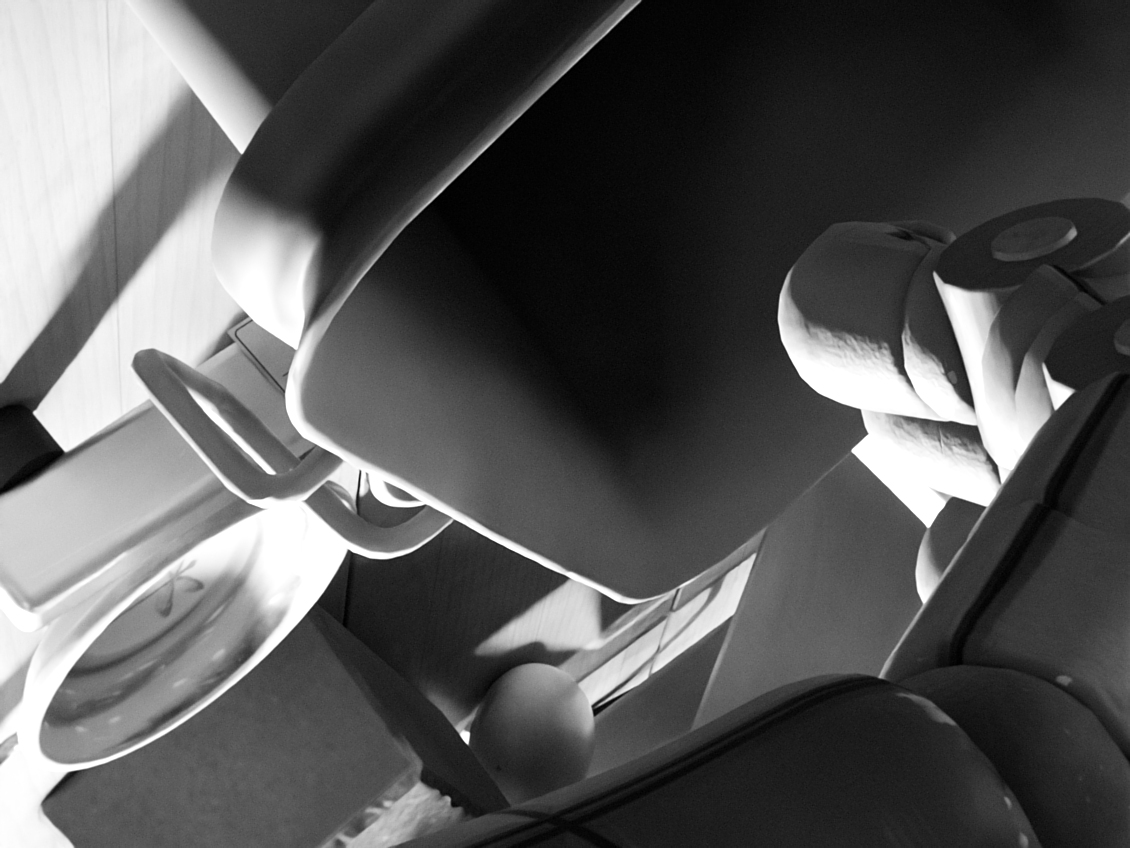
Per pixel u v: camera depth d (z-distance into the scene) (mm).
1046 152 509
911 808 156
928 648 172
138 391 662
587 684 1106
